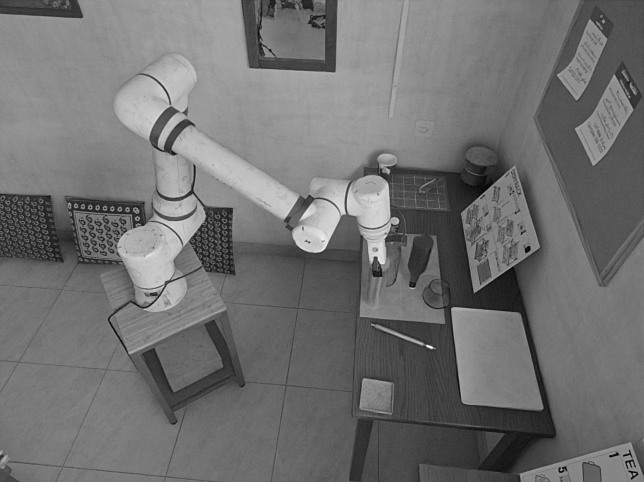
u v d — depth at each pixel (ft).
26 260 9.149
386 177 6.936
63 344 7.886
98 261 8.885
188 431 6.895
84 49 6.444
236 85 6.610
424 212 6.535
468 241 6.017
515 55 5.927
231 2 5.786
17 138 7.725
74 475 6.498
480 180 6.626
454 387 4.772
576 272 4.305
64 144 7.718
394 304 5.452
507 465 5.683
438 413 4.588
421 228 6.321
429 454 6.677
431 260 5.914
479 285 5.472
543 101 5.263
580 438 4.047
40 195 8.673
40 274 8.911
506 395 4.706
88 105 7.108
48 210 8.626
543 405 4.648
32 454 6.689
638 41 3.560
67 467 6.575
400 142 7.043
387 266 4.911
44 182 8.413
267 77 6.473
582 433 4.019
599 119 4.027
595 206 3.983
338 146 7.206
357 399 4.683
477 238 5.868
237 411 7.096
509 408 4.610
